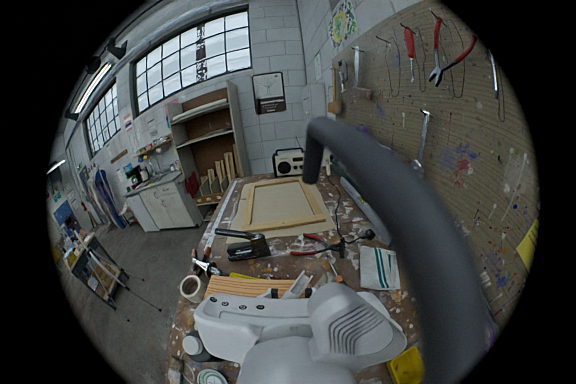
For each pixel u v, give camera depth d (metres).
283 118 1.854
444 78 0.139
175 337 0.234
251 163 2.153
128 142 1.489
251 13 0.850
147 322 0.677
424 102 0.241
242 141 1.855
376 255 0.486
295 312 0.121
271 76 1.508
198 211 2.101
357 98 0.589
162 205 1.684
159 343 0.543
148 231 1.991
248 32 1.118
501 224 0.077
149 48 0.697
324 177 1.106
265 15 0.908
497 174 0.085
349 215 0.715
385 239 0.536
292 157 1.092
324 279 0.449
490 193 0.109
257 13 0.866
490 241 0.103
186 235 1.914
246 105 1.692
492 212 0.104
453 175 0.215
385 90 0.381
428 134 0.270
